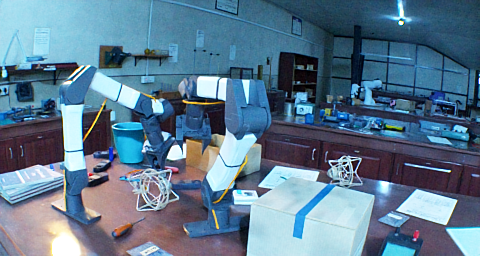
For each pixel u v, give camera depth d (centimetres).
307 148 279.2
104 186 113.5
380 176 249.5
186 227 88.1
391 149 243.4
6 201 85.9
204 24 541.4
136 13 405.2
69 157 84.4
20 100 278.0
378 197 118.4
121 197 105.8
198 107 96.2
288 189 71.2
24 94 271.9
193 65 535.1
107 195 105.9
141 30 420.2
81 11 327.1
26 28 267.1
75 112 83.5
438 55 1074.5
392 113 439.7
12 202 85.4
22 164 225.7
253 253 65.2
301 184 74.6
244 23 655.8
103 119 306.1
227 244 82.6
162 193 104.3
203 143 106.3
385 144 245.6
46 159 248.7
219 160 83.5
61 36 310.9
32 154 234.6
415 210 104.1
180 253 76.1
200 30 534.7
